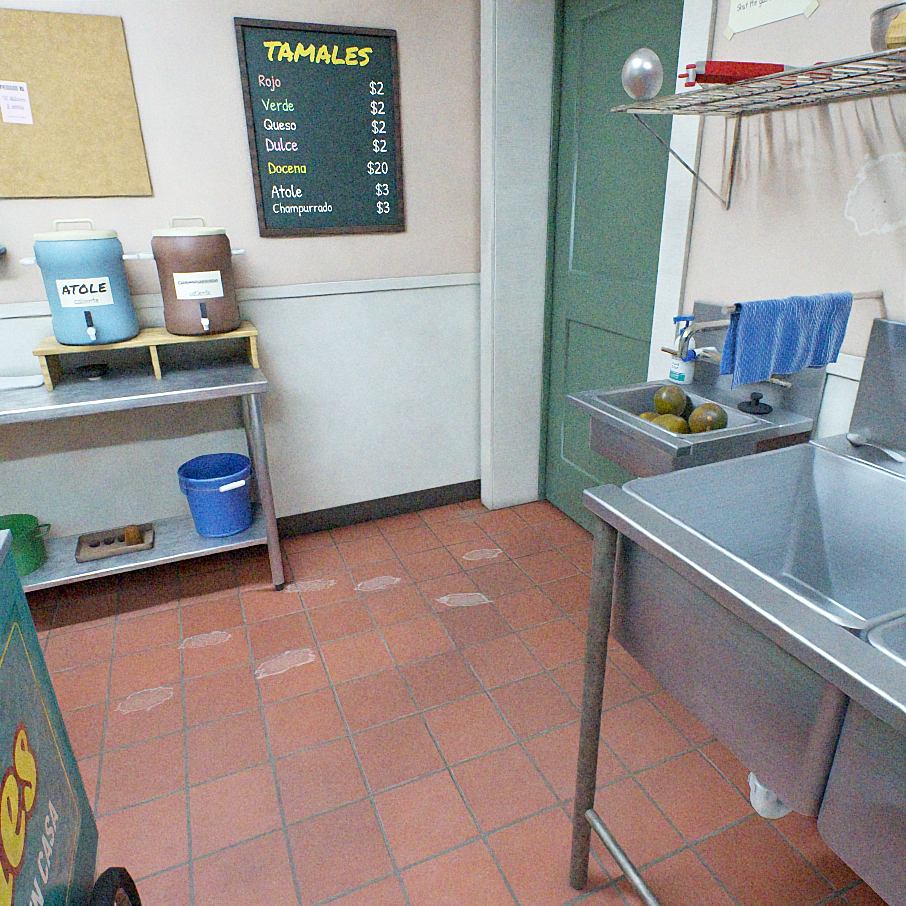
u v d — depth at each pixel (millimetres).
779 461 1166
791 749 788
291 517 2695
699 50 1427
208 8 2014
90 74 1945
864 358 1202
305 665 1974
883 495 1071
